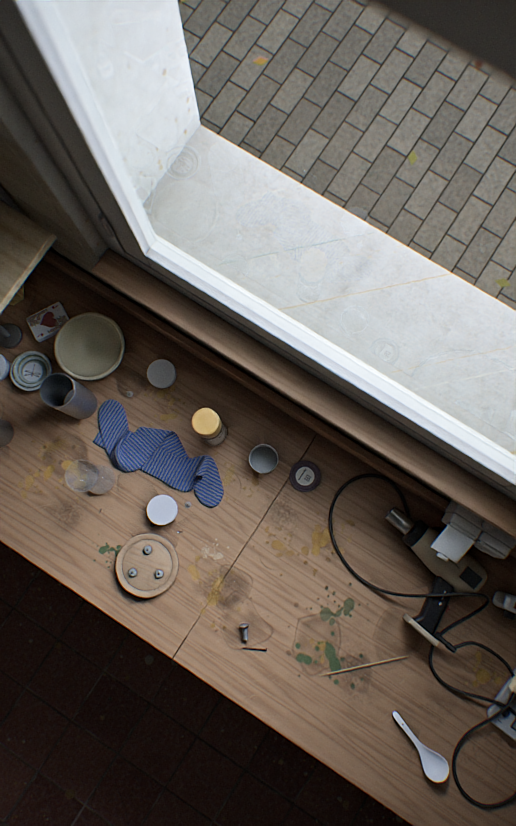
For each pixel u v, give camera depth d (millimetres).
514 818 1324
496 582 1400
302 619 1392
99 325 1466
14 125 832
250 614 1395
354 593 1400
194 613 1396
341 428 1190
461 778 1338
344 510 1429
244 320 1148
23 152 886
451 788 1335
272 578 1407
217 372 1482
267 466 1430
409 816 1327
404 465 1176
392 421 1171
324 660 1378
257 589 1403
